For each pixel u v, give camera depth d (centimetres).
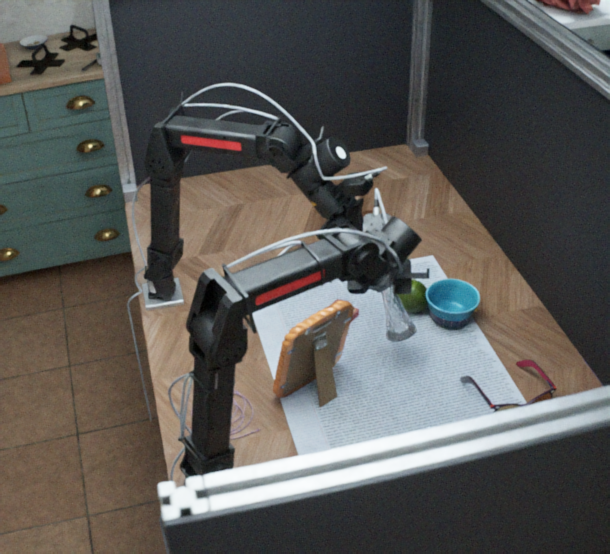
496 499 73.9
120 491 239.7
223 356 114.8
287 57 211.2
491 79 181.3
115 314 306.3
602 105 139.5
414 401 154.9
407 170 223.1
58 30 309.4
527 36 161.4
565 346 164.1
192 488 68.6
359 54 214.9
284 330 173.5
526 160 171.7
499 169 185.6
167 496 68.2
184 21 199.7
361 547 73.7
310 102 220.4
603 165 142.6
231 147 151.1
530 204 173.4
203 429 124.6
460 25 192.2
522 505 75.7
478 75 187.7
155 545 223.8
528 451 70.4
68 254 316.8
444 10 199.8
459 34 193.8
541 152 164.6
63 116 282.9
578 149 150.1
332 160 144.1
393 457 71.1
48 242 311.3
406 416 151.9
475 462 69.5
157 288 179.9
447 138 213.2
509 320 171.7
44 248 312.4
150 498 237.2
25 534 228.3
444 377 159.5
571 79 148.1
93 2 188.0
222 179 224.5
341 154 146.1
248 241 200.4
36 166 291.4
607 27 298.5
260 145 148.8
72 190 300.9
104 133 290.8
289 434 150.3
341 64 215.5
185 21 199.7
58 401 271.1
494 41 176.3
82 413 266.2
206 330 115.5
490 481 71.8
